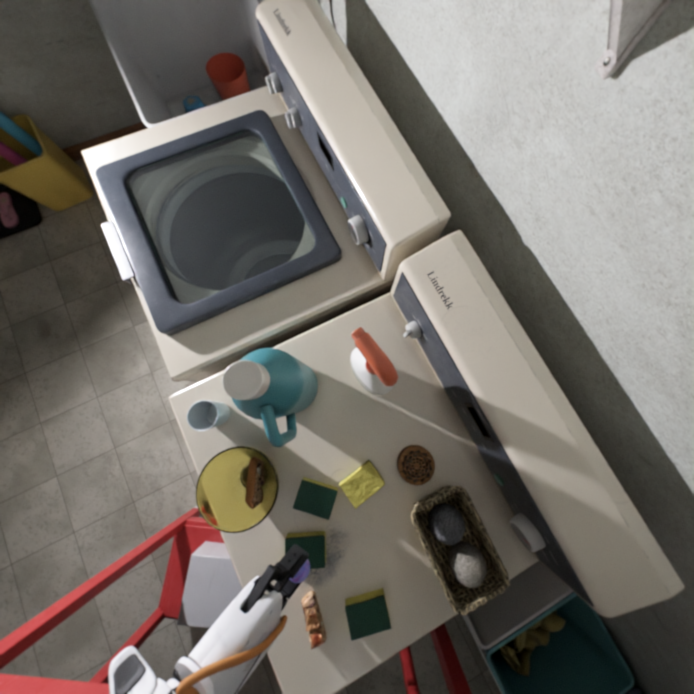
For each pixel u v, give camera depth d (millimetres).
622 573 409
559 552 440
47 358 1477
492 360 463
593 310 440
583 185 371
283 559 414
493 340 465
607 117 316
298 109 637
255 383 337
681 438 406
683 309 333
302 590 530
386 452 584
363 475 551
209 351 609
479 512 569
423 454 564
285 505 557
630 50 272
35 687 512
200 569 1044
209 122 721
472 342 471
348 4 653
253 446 576
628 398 455
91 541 1325
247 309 631
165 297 604
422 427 597
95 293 1554
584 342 483
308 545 524
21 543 1312
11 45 1232
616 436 513
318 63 565
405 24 523
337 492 565
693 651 589
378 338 630
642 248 342
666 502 480
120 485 1375
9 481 1359
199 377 664
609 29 258
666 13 246
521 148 426
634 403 449
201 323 620
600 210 366
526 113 395
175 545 1143
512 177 464
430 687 1268
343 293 647
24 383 1448
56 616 666
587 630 976
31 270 1564
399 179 515
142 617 1275
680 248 310
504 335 462
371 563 544
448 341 481
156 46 988
